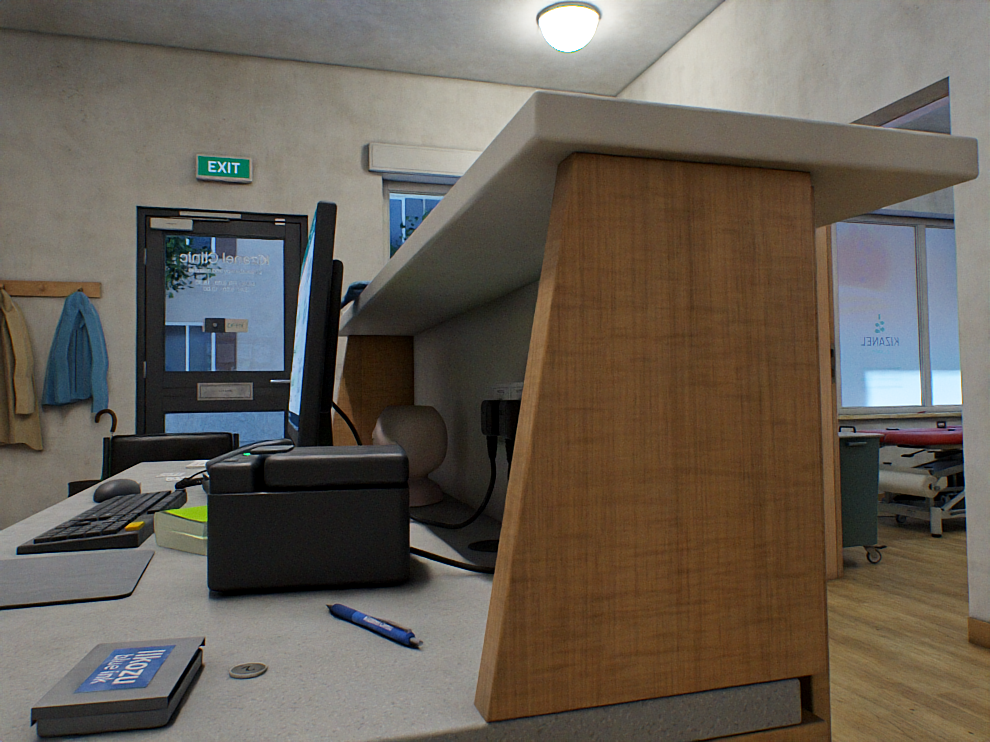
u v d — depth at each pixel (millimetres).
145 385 4664
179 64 4721
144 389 4628
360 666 518
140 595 717
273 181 4857
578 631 443
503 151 492
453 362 1400
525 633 433
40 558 875
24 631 609
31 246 4440
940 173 519
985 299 2712
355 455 732
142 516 1089
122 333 4563
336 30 4526
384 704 453
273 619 632
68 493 4244
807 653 488
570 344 449
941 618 3059
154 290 4675
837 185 540
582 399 449
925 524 5206
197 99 4743
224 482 711
